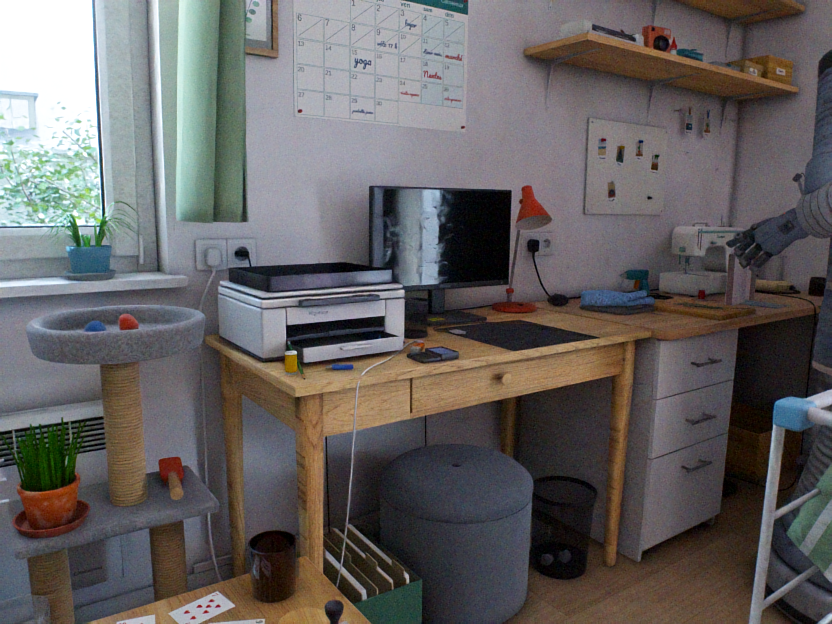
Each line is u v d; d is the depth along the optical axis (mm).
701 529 2182
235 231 1705
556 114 2313
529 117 2241
